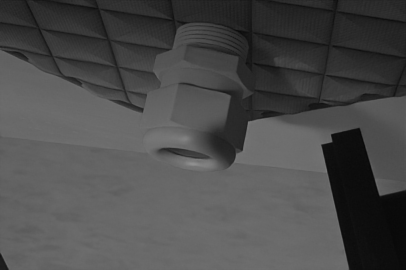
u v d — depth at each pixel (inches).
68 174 23.51
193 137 10.81
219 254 21.58
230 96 11.05
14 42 13.29
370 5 10.35
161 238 22.13
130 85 14.02
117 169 23.20
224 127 10.92
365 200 5.91
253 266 21.25
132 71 13.48
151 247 22.11
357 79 12.28
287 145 16.29
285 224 21.45
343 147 6.41
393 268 5.38
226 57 11.20
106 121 17.13
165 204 22.46
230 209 21.97
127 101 14.84
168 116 10.89
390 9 10.35
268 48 11.90
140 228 22.38
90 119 17.22
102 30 12.33
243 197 22.00
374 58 11.60
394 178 16.73
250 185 22.08
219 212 22.01
